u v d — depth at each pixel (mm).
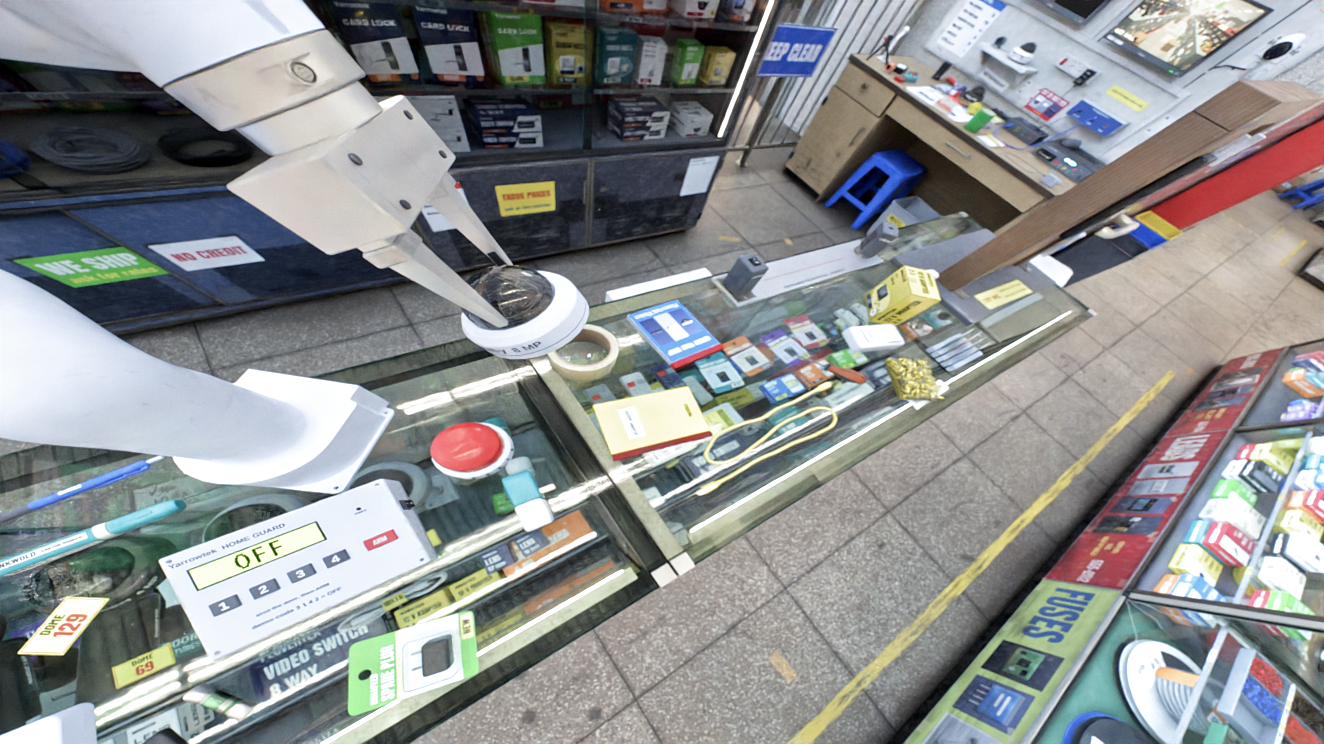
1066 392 2215
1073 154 1805
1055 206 644
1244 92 463
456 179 1215
